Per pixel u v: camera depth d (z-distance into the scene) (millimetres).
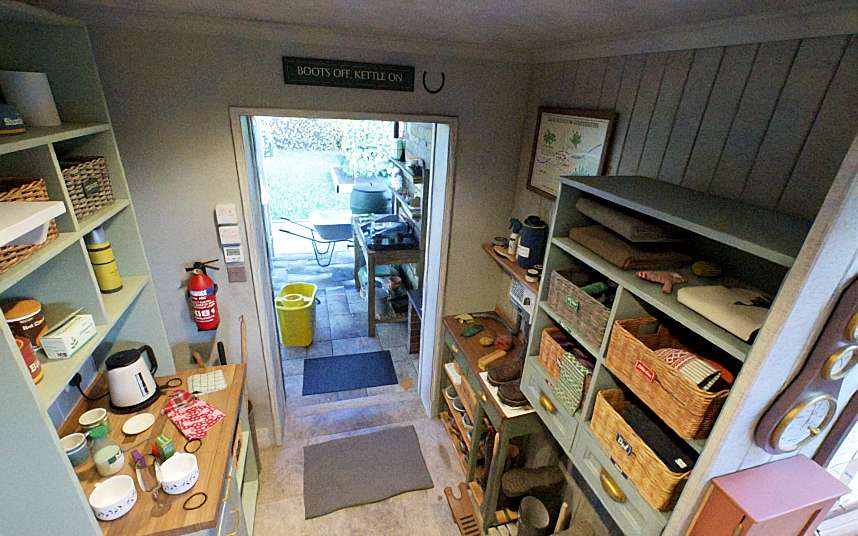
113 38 1548
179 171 1799
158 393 1699
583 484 1871
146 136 1709
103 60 1567
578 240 1331
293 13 1397
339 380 3185
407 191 3955
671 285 1055
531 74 2064
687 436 915
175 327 2091
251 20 1613
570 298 1327
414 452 2583
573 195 1356
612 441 1172
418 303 3207
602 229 1354
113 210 1371
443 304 2513
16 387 911
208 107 1729
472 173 2200
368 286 3544
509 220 2234
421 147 3574
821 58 910
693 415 885
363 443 2624
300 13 1388
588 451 1290
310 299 3506
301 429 2719
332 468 2446
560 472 1927
